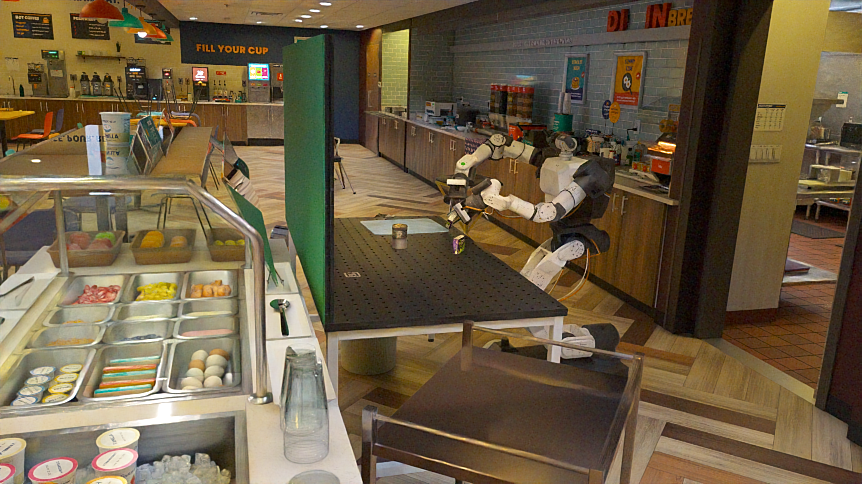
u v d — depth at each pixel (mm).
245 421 1458
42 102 12796
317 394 1580
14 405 1484
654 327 4571
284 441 1389
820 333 4584
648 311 4790
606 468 1354
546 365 1823
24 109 12745
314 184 2361
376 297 2536
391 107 12865
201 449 1478
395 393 3496
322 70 2056
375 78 13200
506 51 8820
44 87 13074
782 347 4313
